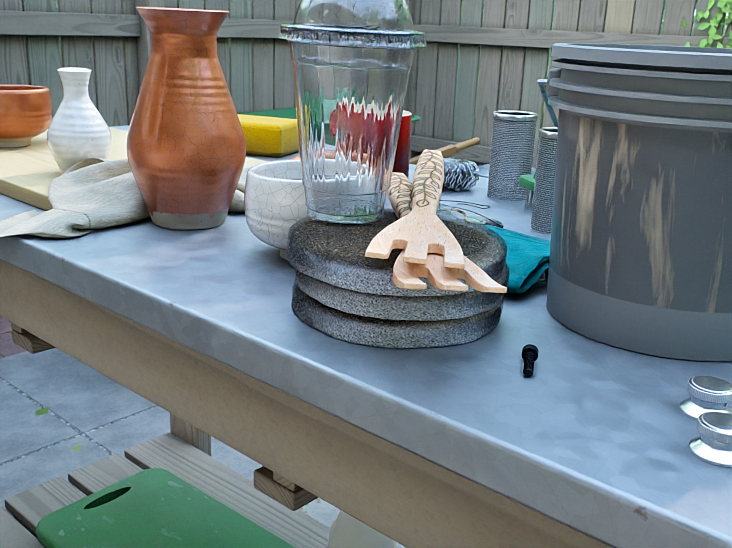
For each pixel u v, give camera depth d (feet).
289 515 4.517
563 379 1.540
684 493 1.175
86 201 2.560
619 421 1.383
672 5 12.312
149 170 2.382
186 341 1.853
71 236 2.345
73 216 2.397
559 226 1.795
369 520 1.705
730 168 1.509
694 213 1.548
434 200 1.816
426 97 15.775
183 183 2.387
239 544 4.108
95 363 2.392
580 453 1.275
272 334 1.704
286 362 1.622
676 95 1.479
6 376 7.834
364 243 1.705
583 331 1.754
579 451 1.280
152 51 2.383
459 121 15.375
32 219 2.490
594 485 1.196
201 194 2.426
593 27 13.217
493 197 3.102
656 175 1.555
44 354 8.363
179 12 2.271
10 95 3.333
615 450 1.288
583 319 1.748
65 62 10.906
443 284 1.341
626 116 1.536
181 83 2.342
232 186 2.505
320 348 1.641
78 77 2.837
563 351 1.673
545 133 2.534
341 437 1.711
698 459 1.270
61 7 10.692
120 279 2.017
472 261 1.629
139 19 11.444
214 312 1.817
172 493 4.521
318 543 4.286
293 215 2.060
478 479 1.343
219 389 1.982
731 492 1.182
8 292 2.708
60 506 4.520
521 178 2.943
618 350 1.689
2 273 2.709
